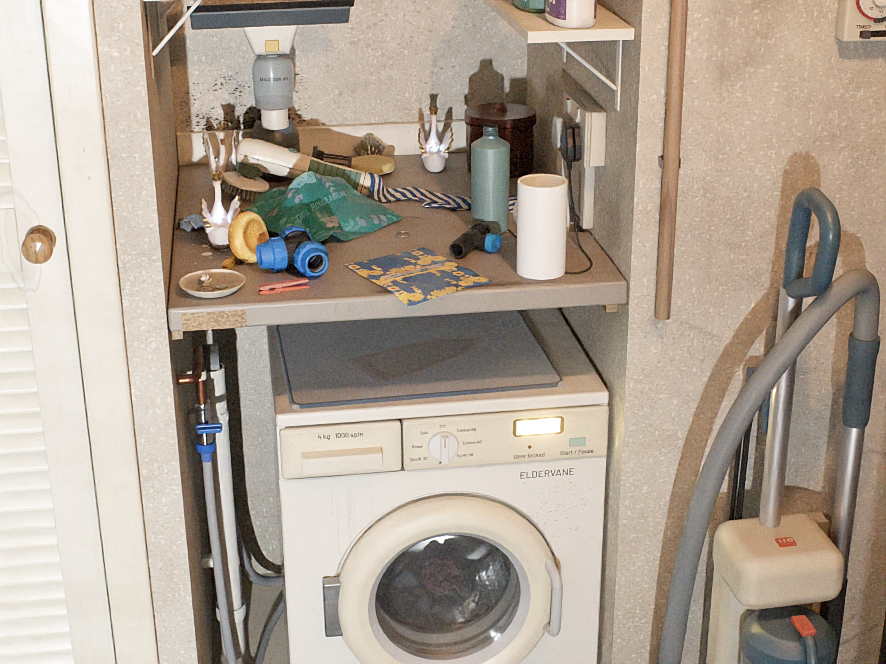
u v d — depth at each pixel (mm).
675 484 2196
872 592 2335
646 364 2108
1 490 2023
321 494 2177
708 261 2059
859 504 2263
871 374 1983
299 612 2252
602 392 2183
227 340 2796
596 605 2333
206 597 2673
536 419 2176
